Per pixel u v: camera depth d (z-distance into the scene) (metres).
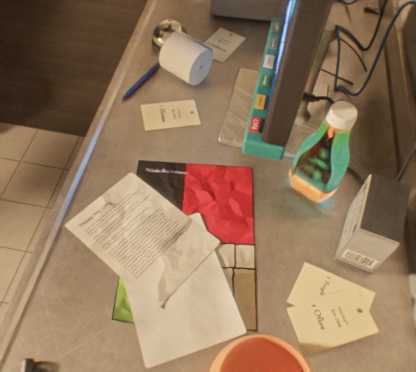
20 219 1.708
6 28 2.404
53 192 1.791
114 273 0.657
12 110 2.045
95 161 0.780
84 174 0.761
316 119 0.855
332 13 1.101
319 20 0.497
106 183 0.753
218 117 0.862
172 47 0.868
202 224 0.712
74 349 0.589
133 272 0.656
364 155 0.826
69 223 0.701
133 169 0.774
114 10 2.563
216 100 0.890
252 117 0.720
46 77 2.191
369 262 0.653
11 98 2.091
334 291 0.644
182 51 0.860
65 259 0.665
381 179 0.656
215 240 0.695
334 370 0.593
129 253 0.675
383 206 0.626
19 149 1.912
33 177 1.829
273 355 0.588
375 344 0.617
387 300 0.657
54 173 1.847
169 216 0.719
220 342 0.605
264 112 0.732
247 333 0.615
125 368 0.579
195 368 0.584
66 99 2.109
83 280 0.647
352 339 0.602
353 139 0.848
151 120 0.844
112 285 0.645
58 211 0.708
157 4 1.079
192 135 0.830
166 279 0.653
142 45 0.981
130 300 0.630
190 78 0.875
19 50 2.301
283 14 1.031
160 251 0.679
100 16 2.520
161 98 0.884
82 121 2.030
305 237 0.713
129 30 2.458
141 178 0.762
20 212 1.726
